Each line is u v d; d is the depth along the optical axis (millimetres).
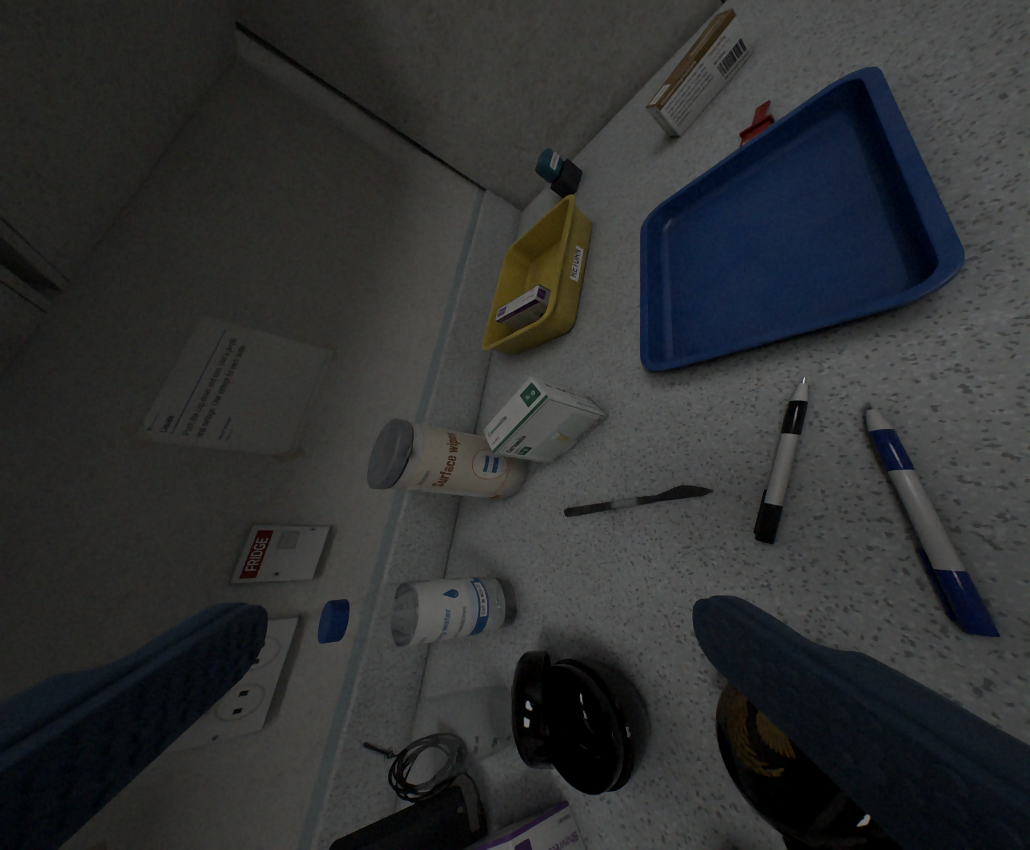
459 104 563
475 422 584
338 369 496
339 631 275
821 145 259
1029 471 144
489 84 531
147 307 388
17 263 306
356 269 538
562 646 303
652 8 433
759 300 259
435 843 277
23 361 330
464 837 284
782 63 315
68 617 319
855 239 221
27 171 271
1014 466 148
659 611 246
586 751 239
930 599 154
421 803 302
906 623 157
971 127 195
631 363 345
